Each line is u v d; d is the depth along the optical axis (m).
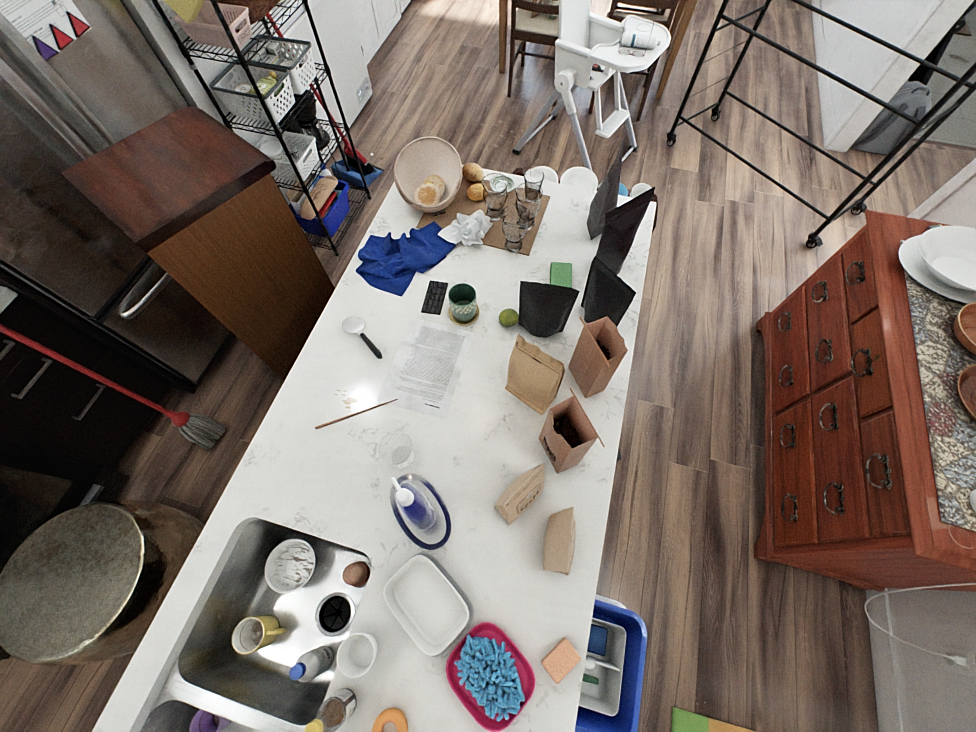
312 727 0.739
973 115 3.211
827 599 1.793
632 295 1.116
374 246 1.467
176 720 1.022
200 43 1.649
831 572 1.728
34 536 1.504
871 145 2.977
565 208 1.545
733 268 2.574
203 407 2.187
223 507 1.085
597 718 1.122
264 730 0.918
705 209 2.792
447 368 1.258
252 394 2.218
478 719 0.882
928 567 1.295
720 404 2.184
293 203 2.404
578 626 0.967
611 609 1.158
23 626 1.382
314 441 1.161
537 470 0.938
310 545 1.268
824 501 1.494
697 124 3.177
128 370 1.905
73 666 1.698
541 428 1.175
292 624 1.180
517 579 1.010
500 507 1.041
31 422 1.586
